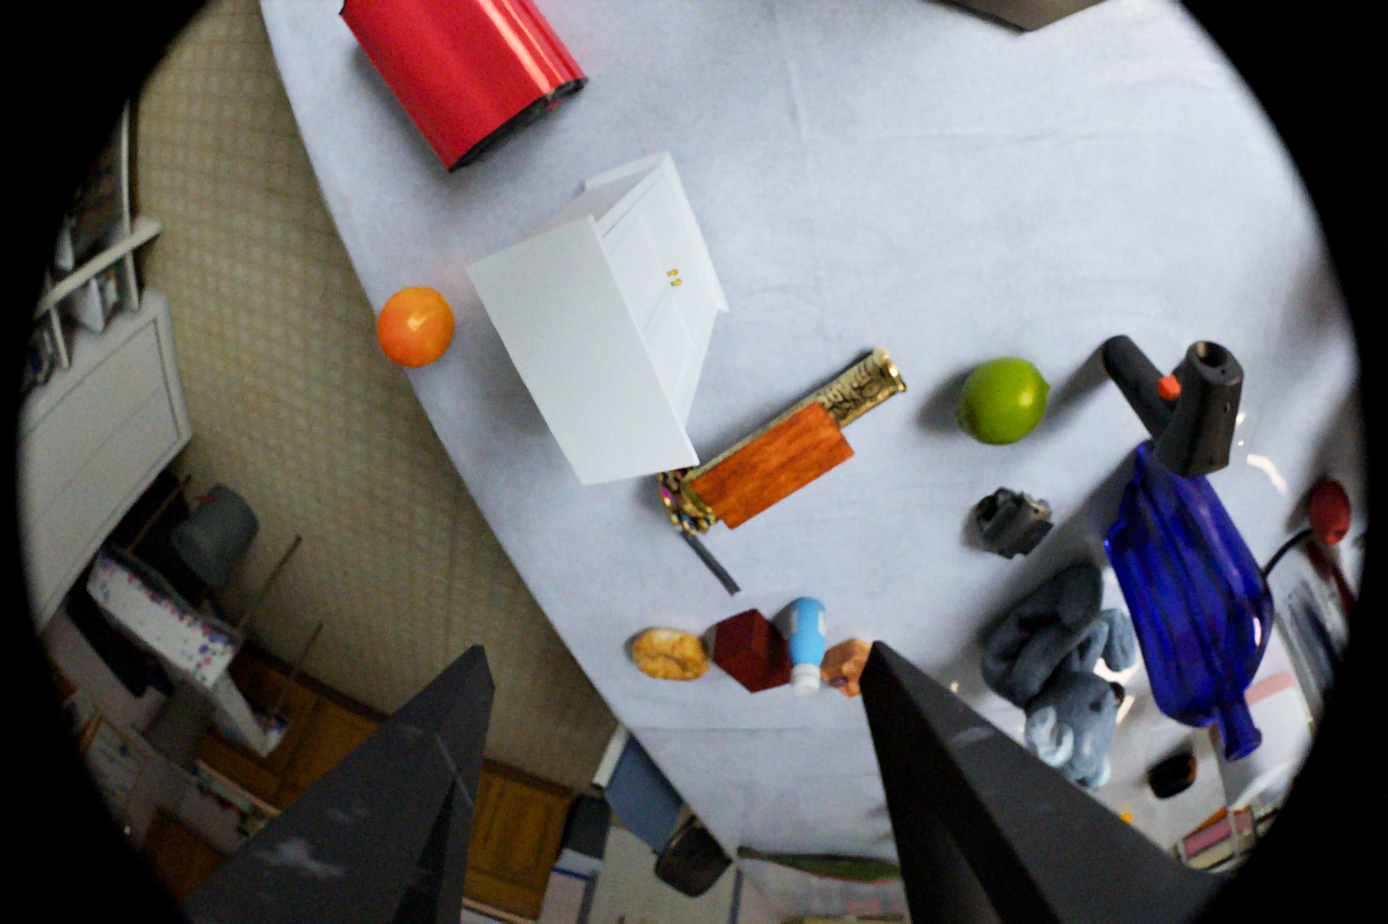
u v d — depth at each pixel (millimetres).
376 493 1724
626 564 594
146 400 1384
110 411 1203
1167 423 279
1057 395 403
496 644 2159
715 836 1153
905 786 74
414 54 261
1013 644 538
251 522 1928
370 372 1424
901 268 369
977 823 56
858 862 1131
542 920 2831
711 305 375
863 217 352
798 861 1151
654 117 330
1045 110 277
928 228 348
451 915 61
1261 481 402
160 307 1309
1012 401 352
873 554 537
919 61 279
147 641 1358
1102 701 435
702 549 554
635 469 279
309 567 2103
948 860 65
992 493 472
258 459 1736
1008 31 250
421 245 404
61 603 1277
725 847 1208
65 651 1298
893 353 410
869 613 591
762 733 783
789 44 287
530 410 490
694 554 570
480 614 2043
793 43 287
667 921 3068
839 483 491
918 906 65
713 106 320
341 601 2215
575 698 2329
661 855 1359
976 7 239
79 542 1143
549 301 230
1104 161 286
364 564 1993
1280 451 376
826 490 498
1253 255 283
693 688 729
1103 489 449
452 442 526
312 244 1195
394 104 331
